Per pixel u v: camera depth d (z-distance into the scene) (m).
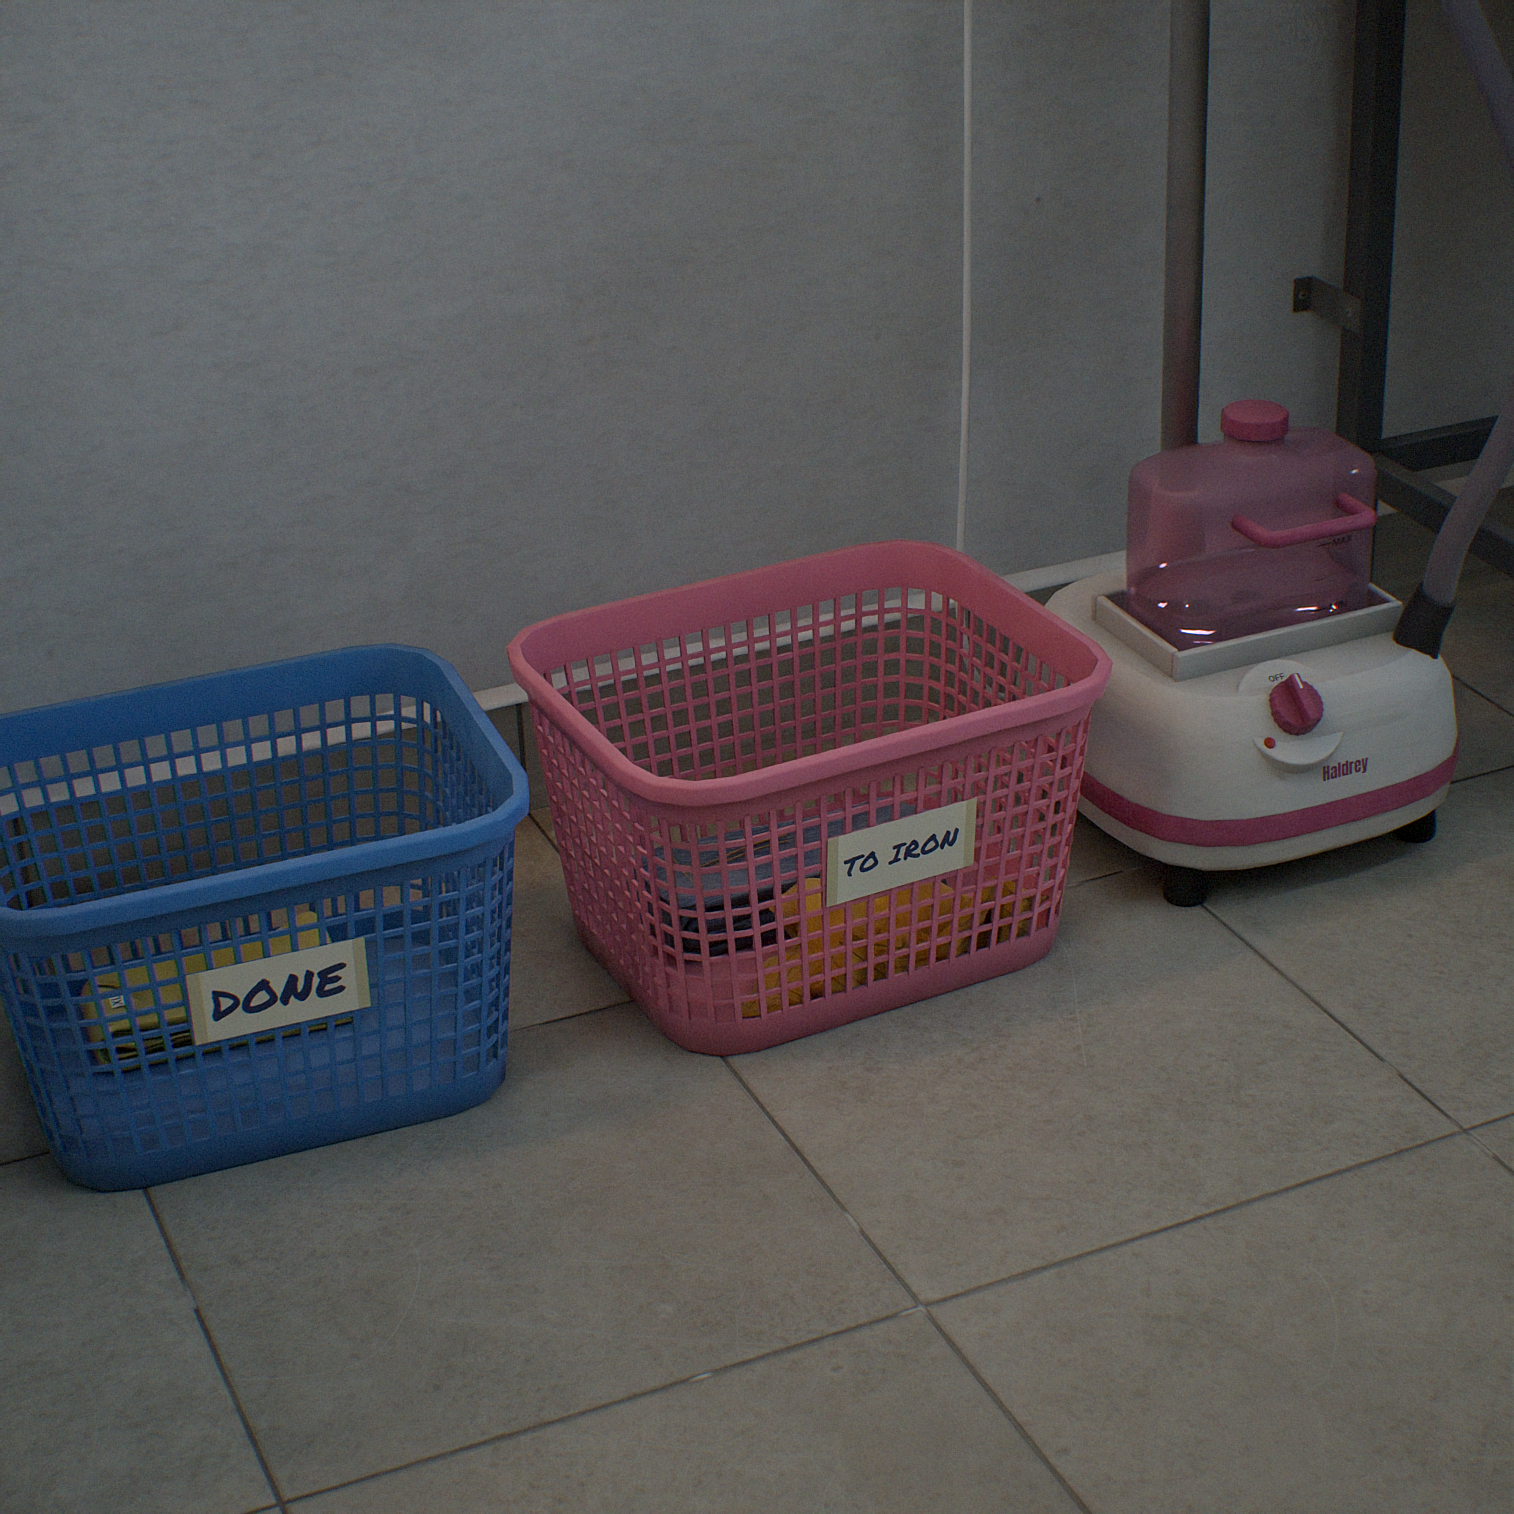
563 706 1.906
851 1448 1.577
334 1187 1.814
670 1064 1.929
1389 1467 1.543
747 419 2.201
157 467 2.017
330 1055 1.816
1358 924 2.060
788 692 2.313
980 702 2.109
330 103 1.955
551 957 2.058
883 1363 1.642
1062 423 2.324
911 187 2.173
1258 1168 1.798
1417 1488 1.526
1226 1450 1.562
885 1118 1.863
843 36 2.095
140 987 1.736
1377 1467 1.543
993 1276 1.710
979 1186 1.793
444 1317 1.692
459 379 2.086
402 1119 1.866
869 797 1.870
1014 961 2.012
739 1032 1.924
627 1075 1.919
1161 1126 1.843
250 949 2.015
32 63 1.857
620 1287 1.713
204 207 1.950
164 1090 1.912
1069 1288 1.697
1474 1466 1.540
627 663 2.247
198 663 2.095
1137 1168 1.803
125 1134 1.788
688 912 1.867
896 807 1.885
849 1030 1.959
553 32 2.001
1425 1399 1.592
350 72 1.952
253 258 1.980
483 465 2.124
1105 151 2.231
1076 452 2.342
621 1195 1.797
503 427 2.117
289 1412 1.618
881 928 1.990
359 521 2.101
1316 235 2.350
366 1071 1.926
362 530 2.105
